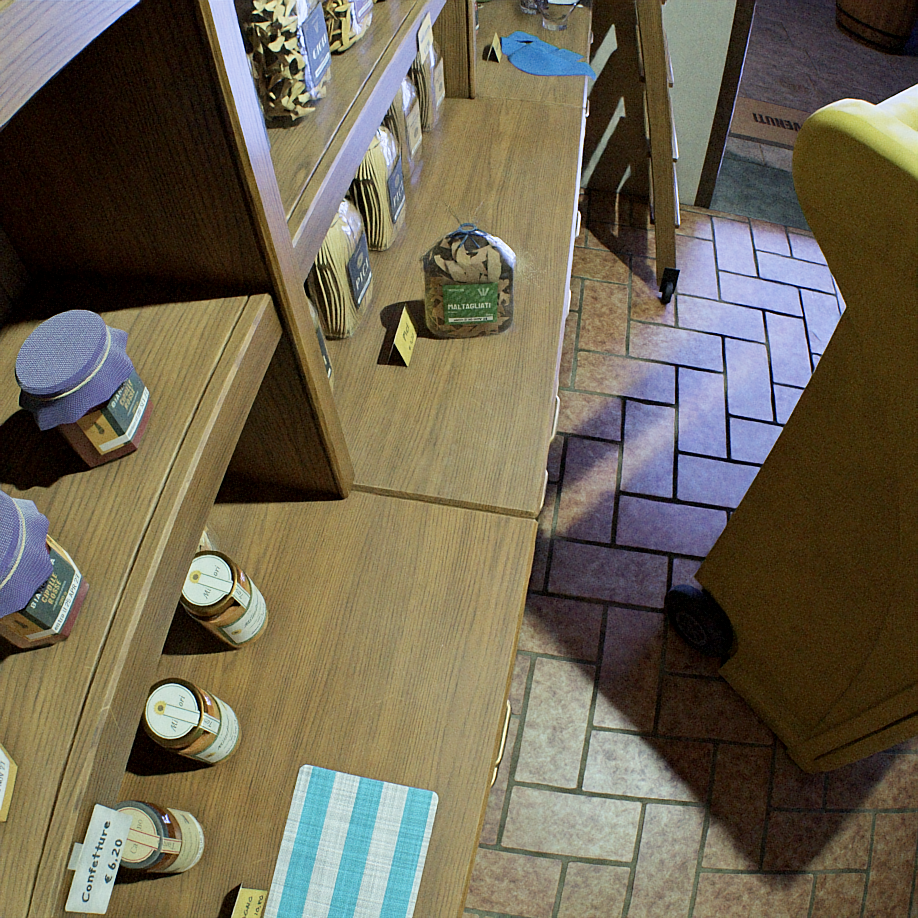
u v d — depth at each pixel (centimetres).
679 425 191.3
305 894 60.3
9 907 31.0
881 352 72.2
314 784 66.3
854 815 132.2
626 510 179.1
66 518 44.6
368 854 62.3
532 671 159.9
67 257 54.7
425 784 65.9
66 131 42.2
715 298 215.4
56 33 23.6
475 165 114.7
